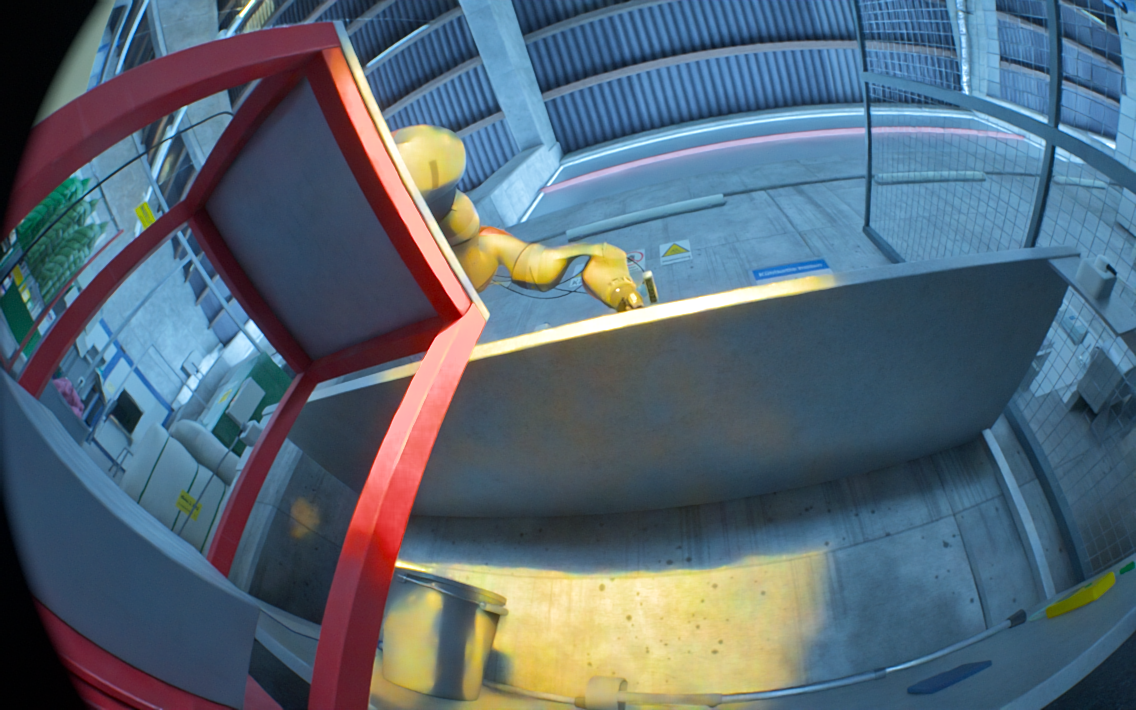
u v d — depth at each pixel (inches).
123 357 111.16
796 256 77.28
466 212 31.54
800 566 35.87
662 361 26.64
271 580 33.15
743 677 28.78
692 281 79.96
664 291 79.92
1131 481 19.56
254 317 15.97
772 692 20.56
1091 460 26.05
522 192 164.17
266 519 37.06
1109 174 11.99
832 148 140.93
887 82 44.64
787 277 72.08
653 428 32.45
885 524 35.64
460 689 18.83
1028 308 21.57
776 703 22.31
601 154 221.47
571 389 28.84
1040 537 24.89
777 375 27.64
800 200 97.05
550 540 46.23
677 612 35.96
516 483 40.94
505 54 160.96
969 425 34.21
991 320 22.89
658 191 123.46
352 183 12.57
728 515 42.95
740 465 37.34
